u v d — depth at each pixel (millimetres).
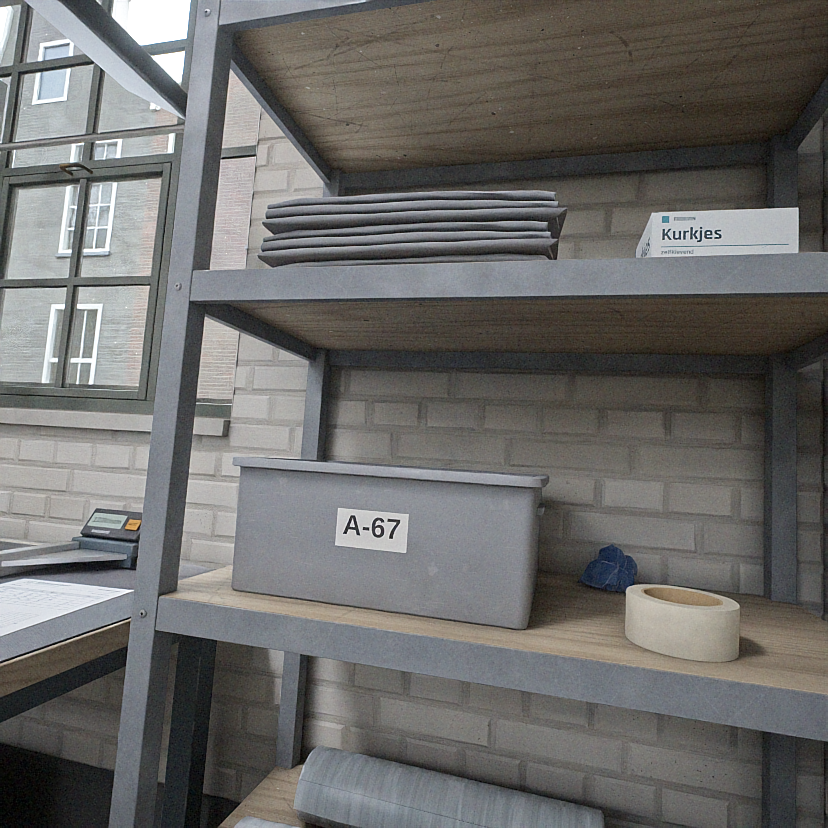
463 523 625
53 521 1248
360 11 675
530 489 612
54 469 1261
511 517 613
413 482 644
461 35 738
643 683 510
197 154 696
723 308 662
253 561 686
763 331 751
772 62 750
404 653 568
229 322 792
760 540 892
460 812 773
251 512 693
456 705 987
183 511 683
